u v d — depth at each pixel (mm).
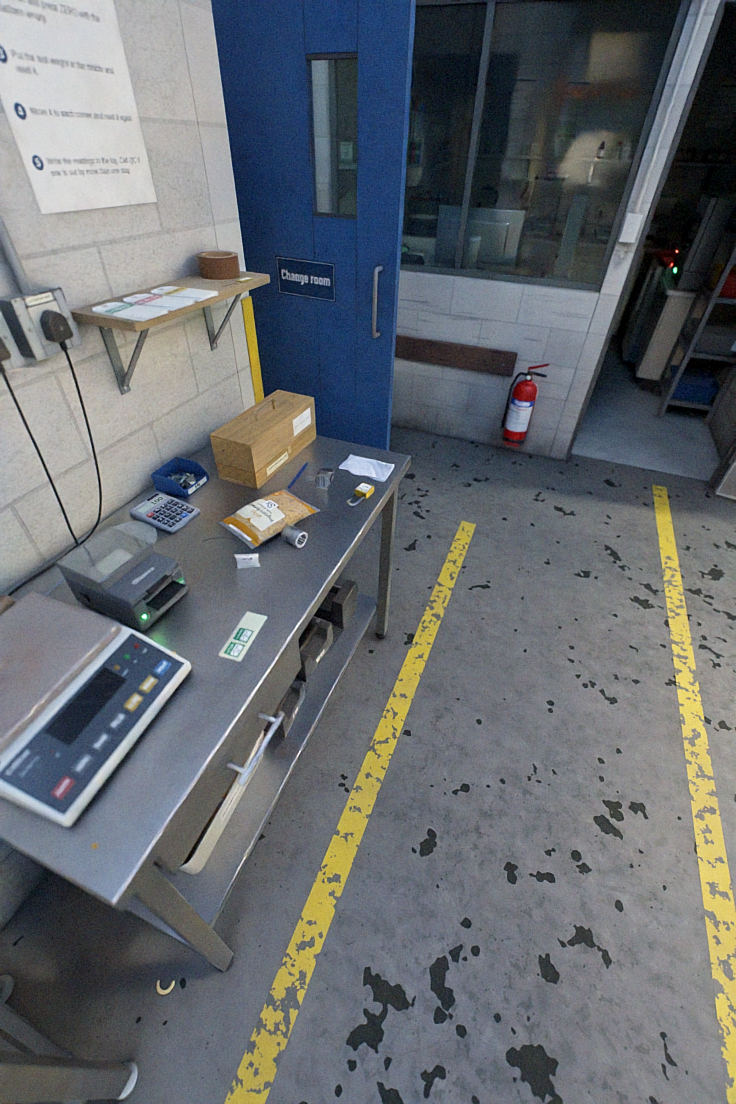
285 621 921
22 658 725
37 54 780
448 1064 1049
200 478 1260
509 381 2939
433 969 1169
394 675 1815
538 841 1392
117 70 908
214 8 1612
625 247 2339
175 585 902
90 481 1097
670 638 1992
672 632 2017
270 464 1286
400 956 1186
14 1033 910
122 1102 994
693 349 3376
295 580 1008
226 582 998
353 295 1974
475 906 1269
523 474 2967
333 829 1401
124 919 1227
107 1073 896
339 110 2714
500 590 2181
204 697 791
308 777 1514
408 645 1926
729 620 2079
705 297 3547
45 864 606
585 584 2227
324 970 1162
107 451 1120
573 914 1261
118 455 1153
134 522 1121
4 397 874
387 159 1638
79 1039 1062
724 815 1462
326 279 1986
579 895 1294
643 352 4029
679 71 1921
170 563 906
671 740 1645
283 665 926
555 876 1326
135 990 1125
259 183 1883
